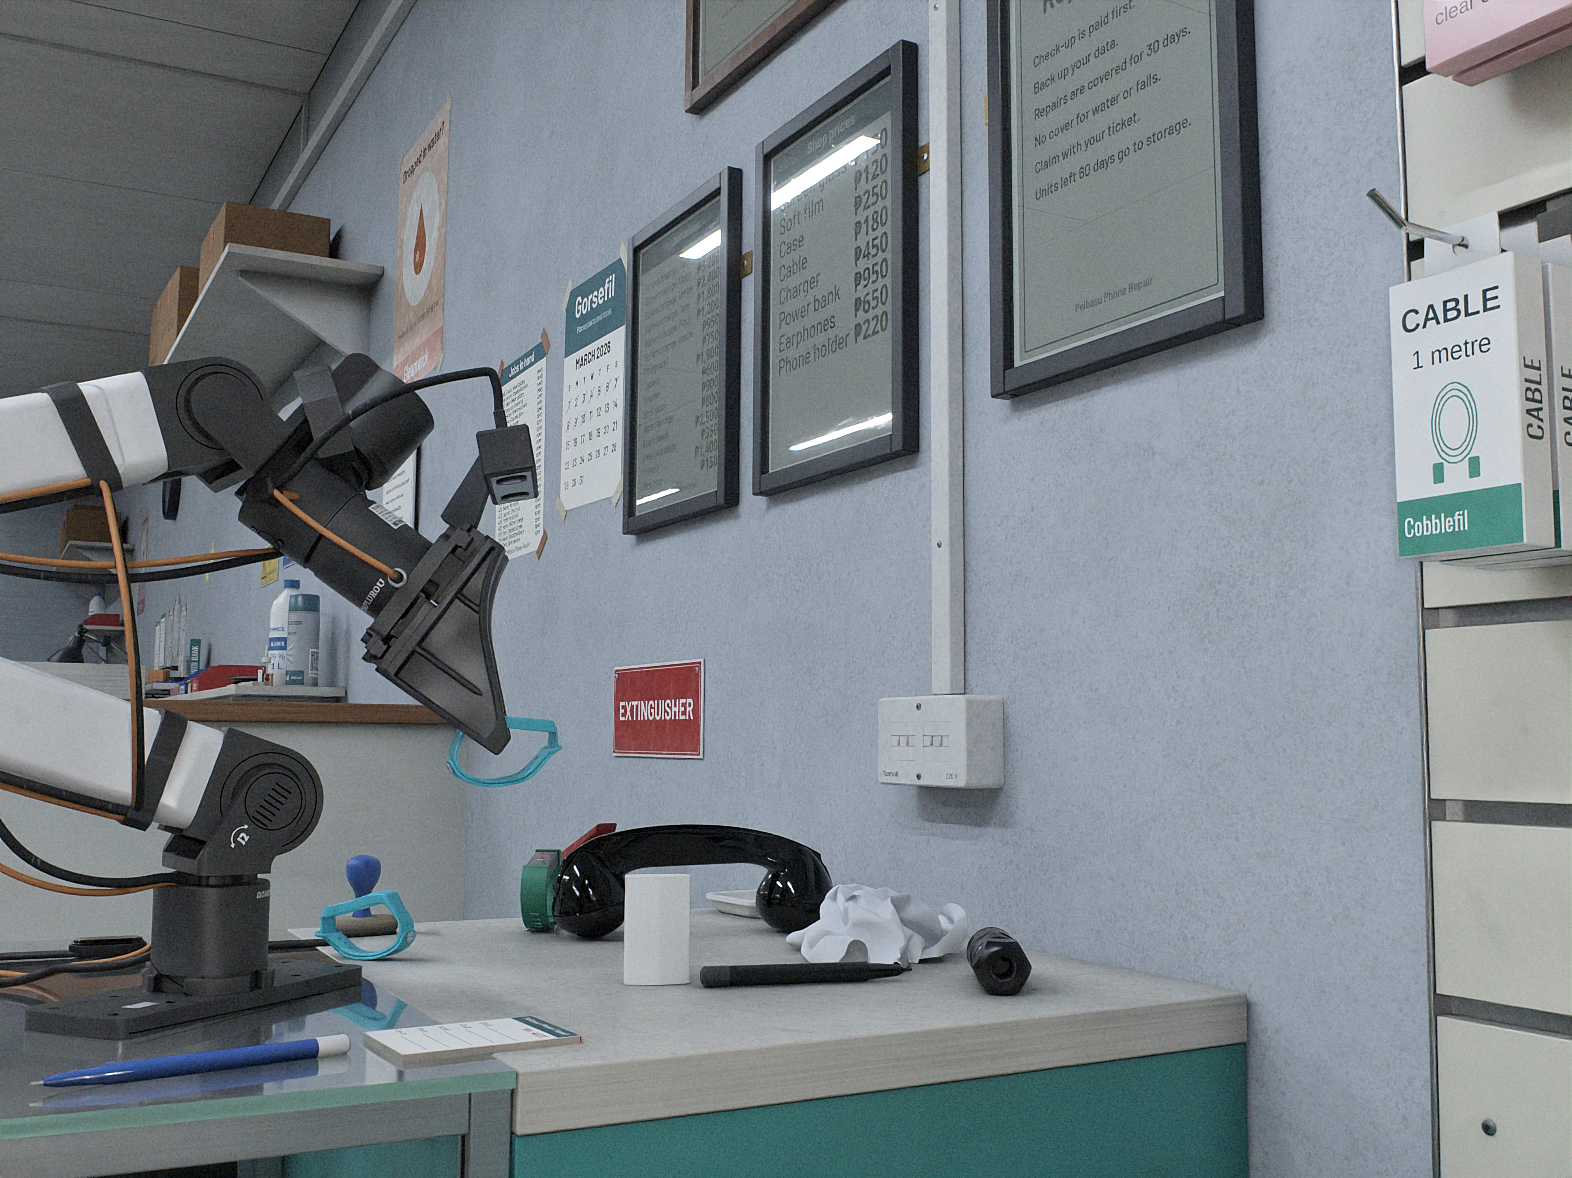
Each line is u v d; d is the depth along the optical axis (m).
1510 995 0.725
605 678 1.826
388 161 2.993
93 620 7.543
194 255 5.109
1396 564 0.821
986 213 1.179
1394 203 0.834
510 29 2.318
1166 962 0.960
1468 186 0.770
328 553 0.856
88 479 0.778
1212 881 0.929
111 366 6.656
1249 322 0.921
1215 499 0.945
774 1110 0.736
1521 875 0.723
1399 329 0.695
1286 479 0.894
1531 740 0.723
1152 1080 0.854
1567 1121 0.694
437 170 2.652
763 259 1.479
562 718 1.949
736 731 1.511
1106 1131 0.835
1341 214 0.867
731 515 1.547
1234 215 0.918
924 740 1.153
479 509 0.883
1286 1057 0.869
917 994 0.883
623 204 1.859
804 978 0.913
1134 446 1.014
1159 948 0.966
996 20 1.150
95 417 0.790
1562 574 0.713
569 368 1.995
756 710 1.475
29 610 8.850
